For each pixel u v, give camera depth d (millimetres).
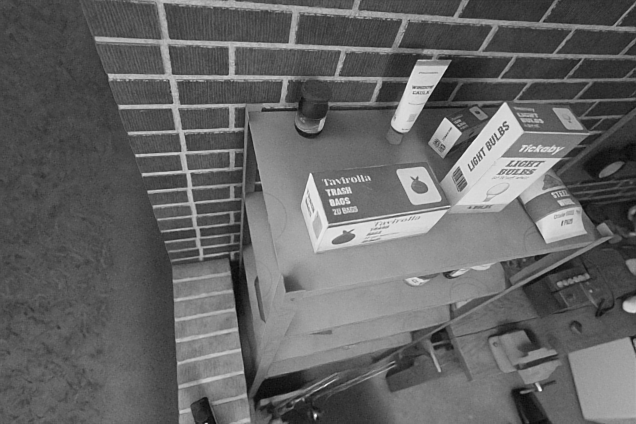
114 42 580
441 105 905
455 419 2031
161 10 556
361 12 640
